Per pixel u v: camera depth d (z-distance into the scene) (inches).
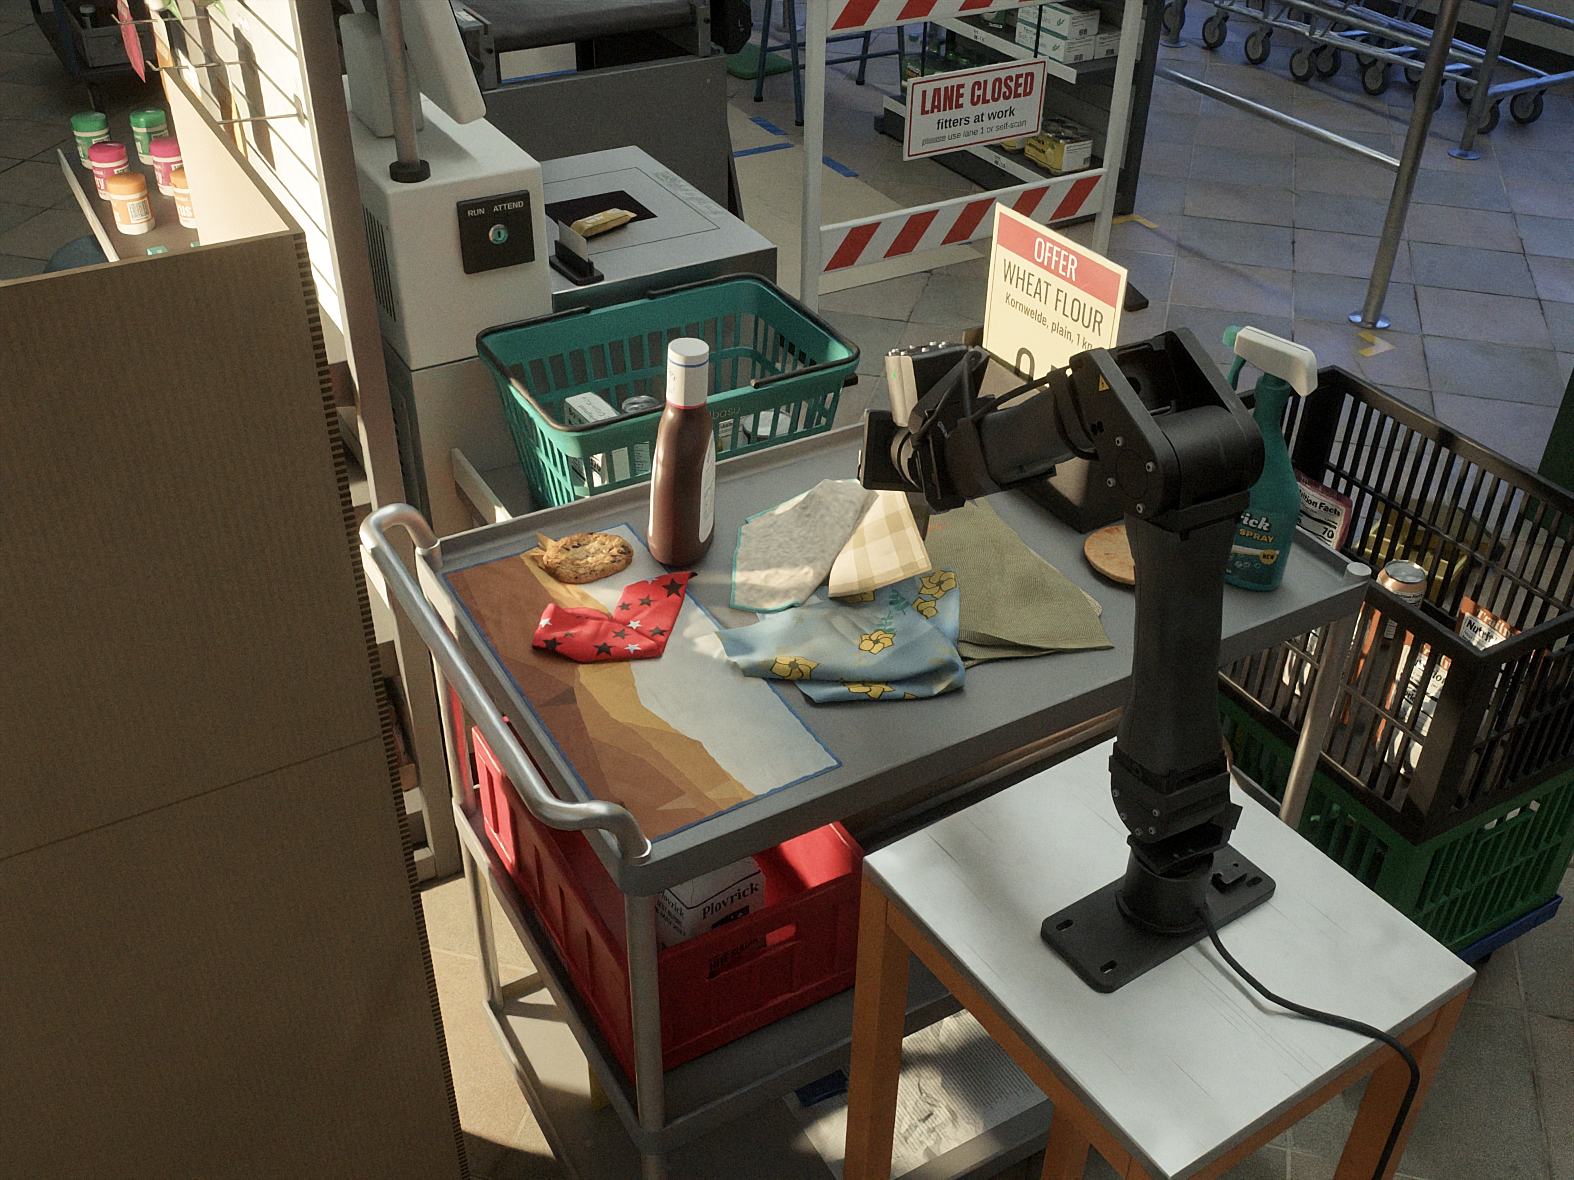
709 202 96.02
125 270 36.77
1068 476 66.31
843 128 210.96
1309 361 57.79
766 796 52.63
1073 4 175.87
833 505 64.72
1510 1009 88.16
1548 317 164.51
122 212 86.86
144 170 96.03
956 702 56.96
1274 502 60.60
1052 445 43.85
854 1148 56.46
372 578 89.62
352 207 70.34
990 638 59.01
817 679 57.56
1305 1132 81.15
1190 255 176.75
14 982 45.64
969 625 59.50
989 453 46.71
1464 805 74.07
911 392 50.26
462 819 70.02
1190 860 44.74
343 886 50.27
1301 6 221.92
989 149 189.06
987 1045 78.17
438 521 88.47
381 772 48.63
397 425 88.37
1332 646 64.43
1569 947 91.95
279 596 43.49
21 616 39.90
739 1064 60.30
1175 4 243.14
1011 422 45.38
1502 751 73.00
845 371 80.04
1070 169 182.01
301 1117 54.85
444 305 81.70
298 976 51.30
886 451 55.16
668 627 60.27
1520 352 157.50
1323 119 217.29
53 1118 49.07
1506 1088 83.62
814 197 144.09
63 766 42.77
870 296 166.18
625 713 56.10
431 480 86.83
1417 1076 42.62
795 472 70.32
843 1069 76.84
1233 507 39.93
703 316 88.08
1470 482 136.11
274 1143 54.83
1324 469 92.22
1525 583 81.74
